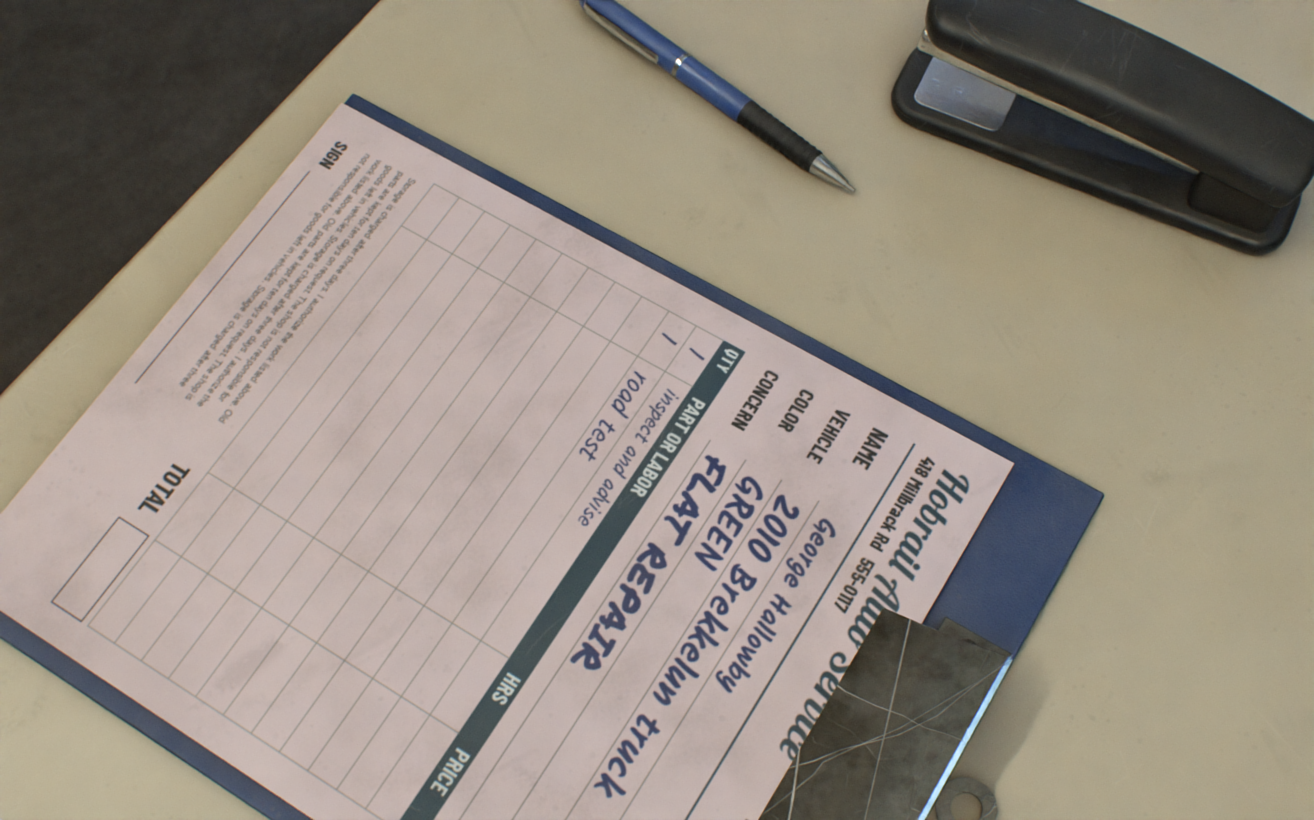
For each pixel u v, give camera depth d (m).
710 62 0.624
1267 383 0.564
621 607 0.532
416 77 0.625
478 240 0.590
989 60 0.558
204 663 0.528
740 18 0.632
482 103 0.620
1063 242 0.589
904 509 0.544
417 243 0.590
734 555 0.539
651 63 0.625
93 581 0.541
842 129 0.611
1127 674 0.524
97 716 0.527
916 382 0.568
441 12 0.637
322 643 0.530
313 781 0.512
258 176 0.609
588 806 0.507
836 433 0.555
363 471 0.554
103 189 1.692
